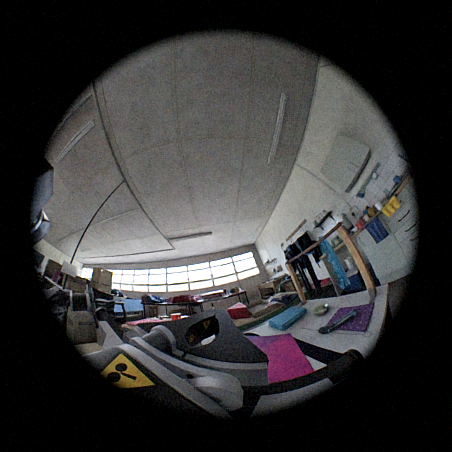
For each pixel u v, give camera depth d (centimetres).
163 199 188.2
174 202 203.8
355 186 63.2
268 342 18.6
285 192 247.8
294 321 27.0
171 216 233.1
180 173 157.6
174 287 363.3
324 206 137.4
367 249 37.5
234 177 194.8
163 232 271.9
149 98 39.9
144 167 122.0
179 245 354.5
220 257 477.7
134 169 115.3
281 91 53.6
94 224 138.5
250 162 172.9
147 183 147.0
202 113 86.0
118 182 114.8
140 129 71.3
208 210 252.9
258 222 364.1
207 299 186.0
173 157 130.2
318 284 33.8
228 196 232.8
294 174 196.9
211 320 6.6
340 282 19.7
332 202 116.9
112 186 112.4
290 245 226.8
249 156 161.9
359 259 13.2
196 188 193.5
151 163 122.5
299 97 54.1
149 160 117.0
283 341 16.6
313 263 174.3
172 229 272.8
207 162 156.0
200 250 431.3
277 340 18.3
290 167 194.4
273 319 37.0
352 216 77.5
